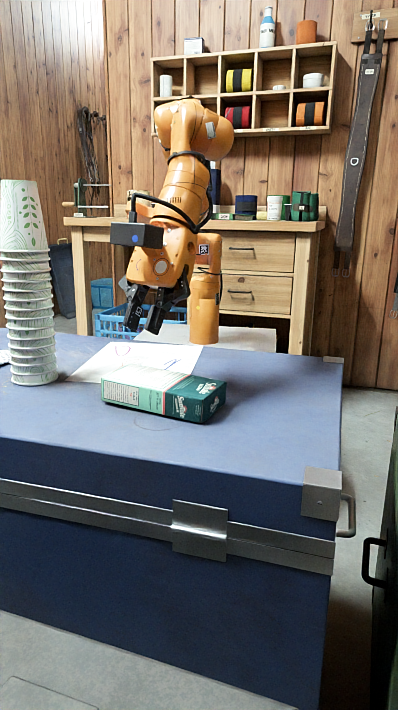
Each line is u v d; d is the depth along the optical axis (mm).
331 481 550
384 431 2133
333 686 986
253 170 2538
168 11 2470
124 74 2617
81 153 4491
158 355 1022
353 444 2008
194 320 1480
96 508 640
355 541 1415
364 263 2488
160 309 749
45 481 654
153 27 2512
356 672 1016
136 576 652
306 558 570
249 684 645
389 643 667
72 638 371
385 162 2343
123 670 346
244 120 2368
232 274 2200
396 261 2440
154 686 335
